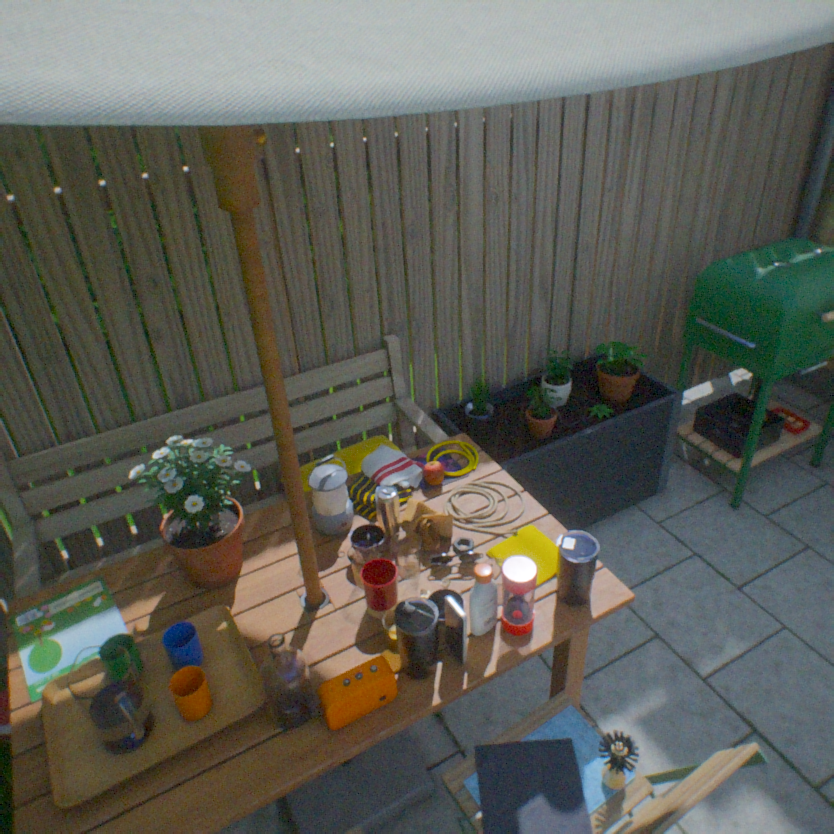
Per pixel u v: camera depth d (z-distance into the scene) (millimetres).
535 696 2177
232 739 1328
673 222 2890
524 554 1688
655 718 2099
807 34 422
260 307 1182
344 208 2130
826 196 3181
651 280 2991
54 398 1960
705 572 2574
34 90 243
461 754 2032
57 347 1900
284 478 1392
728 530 2751
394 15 379
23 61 252
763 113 2856
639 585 2536
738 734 2045
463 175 2285
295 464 1378
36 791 1259
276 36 332
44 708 1369
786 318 2373
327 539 1775
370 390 2418
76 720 1370
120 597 1640
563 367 2725
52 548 2172
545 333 2818
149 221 1867
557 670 1740
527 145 2355
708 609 2431
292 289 2169
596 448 2580
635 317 3052
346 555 1723
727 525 2775
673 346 3287
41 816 1222
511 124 2302
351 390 2381
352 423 2425
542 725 1581
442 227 2338
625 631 2368
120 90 261
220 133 1006
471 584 1627
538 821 1403
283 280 2208
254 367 2230
